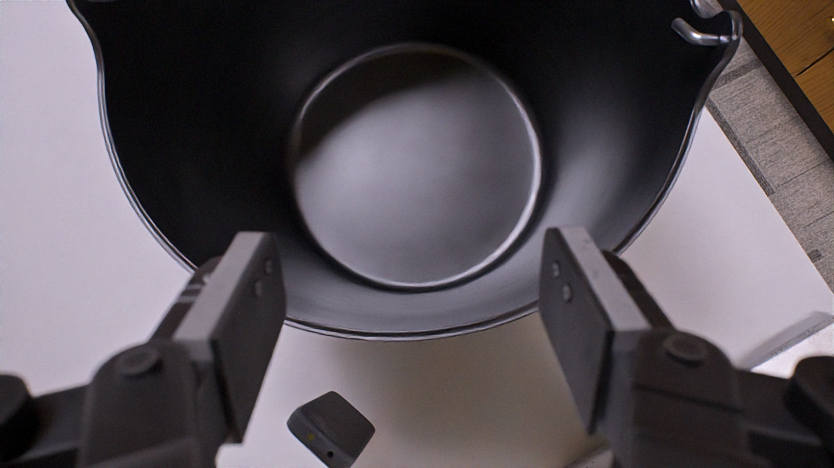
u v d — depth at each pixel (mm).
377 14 485
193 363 78
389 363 472
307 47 478
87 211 513
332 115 517
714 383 65
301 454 459
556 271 102
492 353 470
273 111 481
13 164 526
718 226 484
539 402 460
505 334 473
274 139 490
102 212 512
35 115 536
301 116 516
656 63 322
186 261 266
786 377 73
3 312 496
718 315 468
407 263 484
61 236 509
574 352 93
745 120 1377
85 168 522
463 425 458
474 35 496
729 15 252
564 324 99
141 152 308
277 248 111
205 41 379
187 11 356
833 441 61
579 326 90
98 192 516
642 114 330
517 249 467
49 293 498
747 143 1364
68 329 490
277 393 470
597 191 359
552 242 106
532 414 458
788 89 1366
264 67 448
